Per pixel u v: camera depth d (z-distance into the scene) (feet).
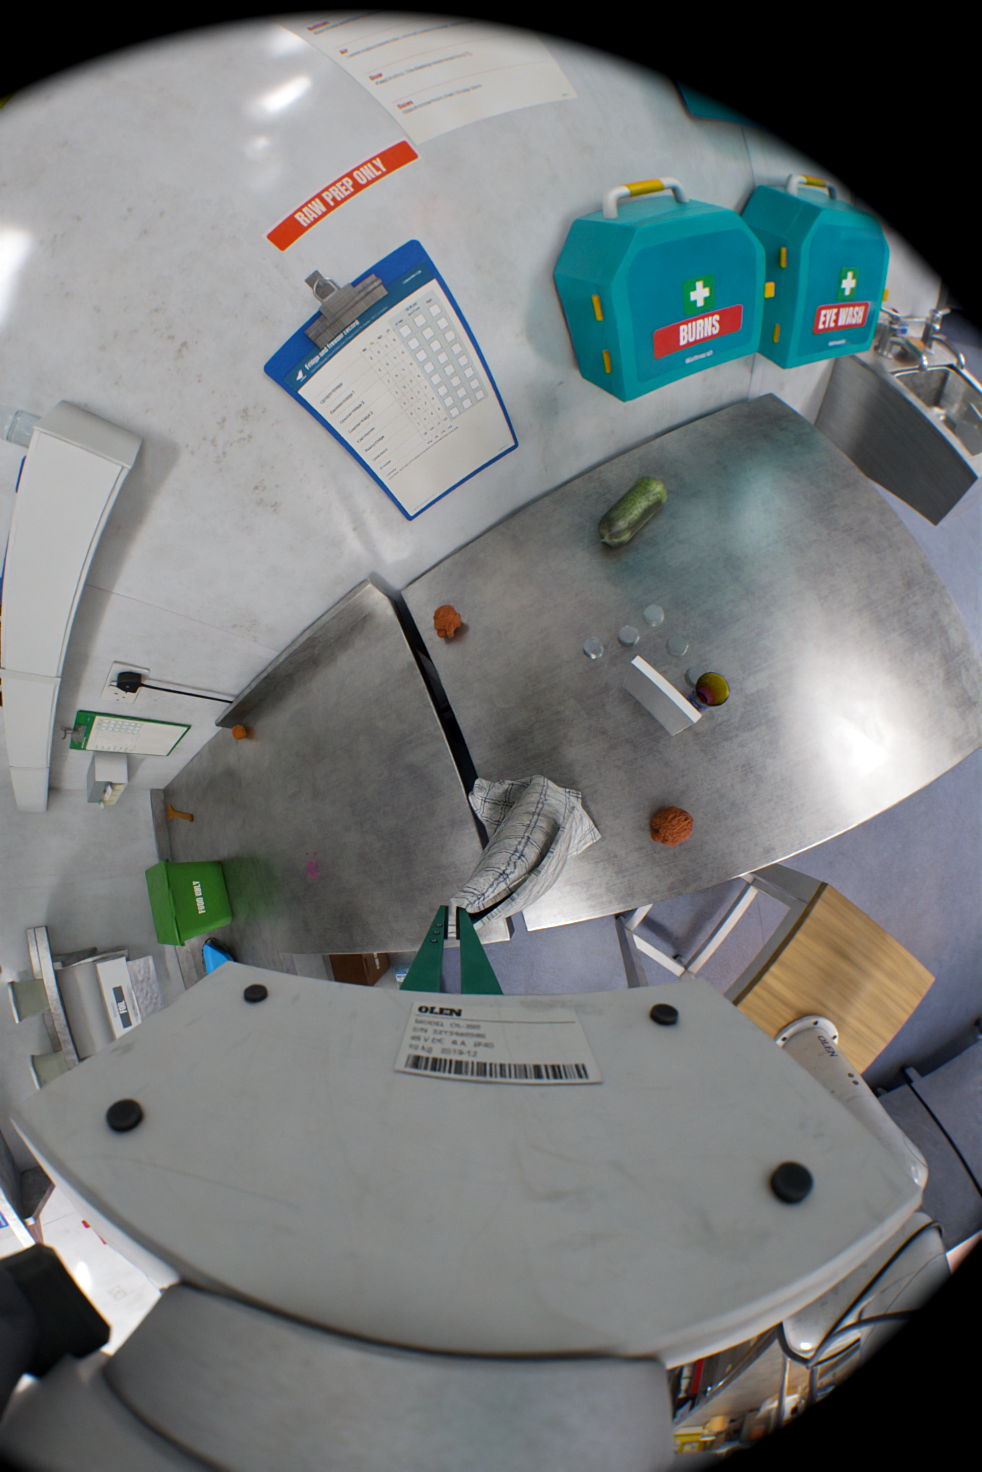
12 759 1.897
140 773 3.669
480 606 1.646
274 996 0.231
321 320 0.533
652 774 1.139
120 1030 2.303
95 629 1.575
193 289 0.337
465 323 0.566
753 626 0.809
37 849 2.839
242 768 2.896
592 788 1.306
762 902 2.125
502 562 1.554
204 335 0.502
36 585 0.915
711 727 0.972
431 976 0.348
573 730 1.363
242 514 1.283
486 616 1.627
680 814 0.970
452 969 4.557
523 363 0.721
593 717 1.304
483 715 1.646
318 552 1.643
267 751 2.657
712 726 0.969
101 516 0.821
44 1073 1.921
